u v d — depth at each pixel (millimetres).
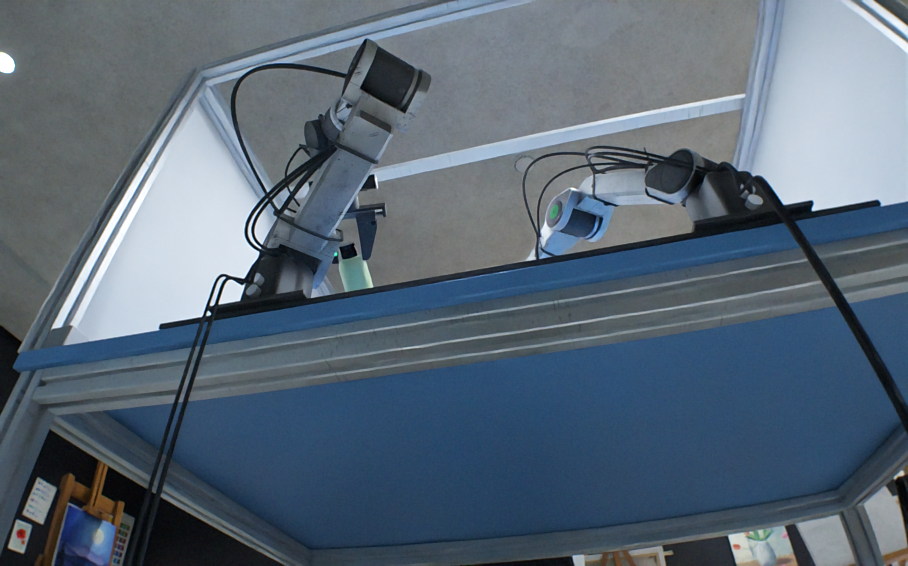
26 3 1965
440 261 3144
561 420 741
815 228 478
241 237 1329
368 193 2753
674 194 627
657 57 2194
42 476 3721
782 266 476
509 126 2457
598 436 783
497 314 528
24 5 1970
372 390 675
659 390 681
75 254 788
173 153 1099
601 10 2051
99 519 2858
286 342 567
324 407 709
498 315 529
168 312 999
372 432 767
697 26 2085
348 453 823
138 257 940
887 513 1631
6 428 594
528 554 1146
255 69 635
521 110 2394
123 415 736
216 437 784
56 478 3841
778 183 1250
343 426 752
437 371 641
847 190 968
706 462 877
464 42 2158
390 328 545
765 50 1131
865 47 821
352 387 670
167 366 601
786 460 893
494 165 2623
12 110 2337
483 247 3056
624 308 489
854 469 960
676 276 497
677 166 614
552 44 2162
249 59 1160
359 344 540
